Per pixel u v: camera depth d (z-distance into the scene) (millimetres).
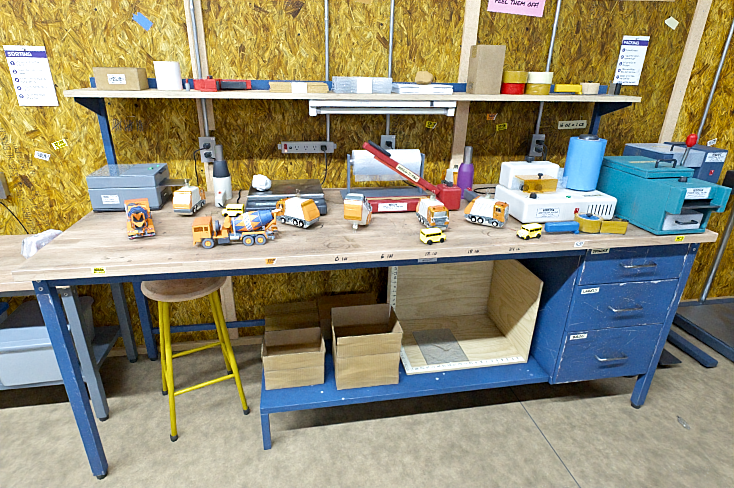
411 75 1995
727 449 1770
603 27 2067
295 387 1750
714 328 2466
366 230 1556
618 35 2095
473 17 1927
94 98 1698
